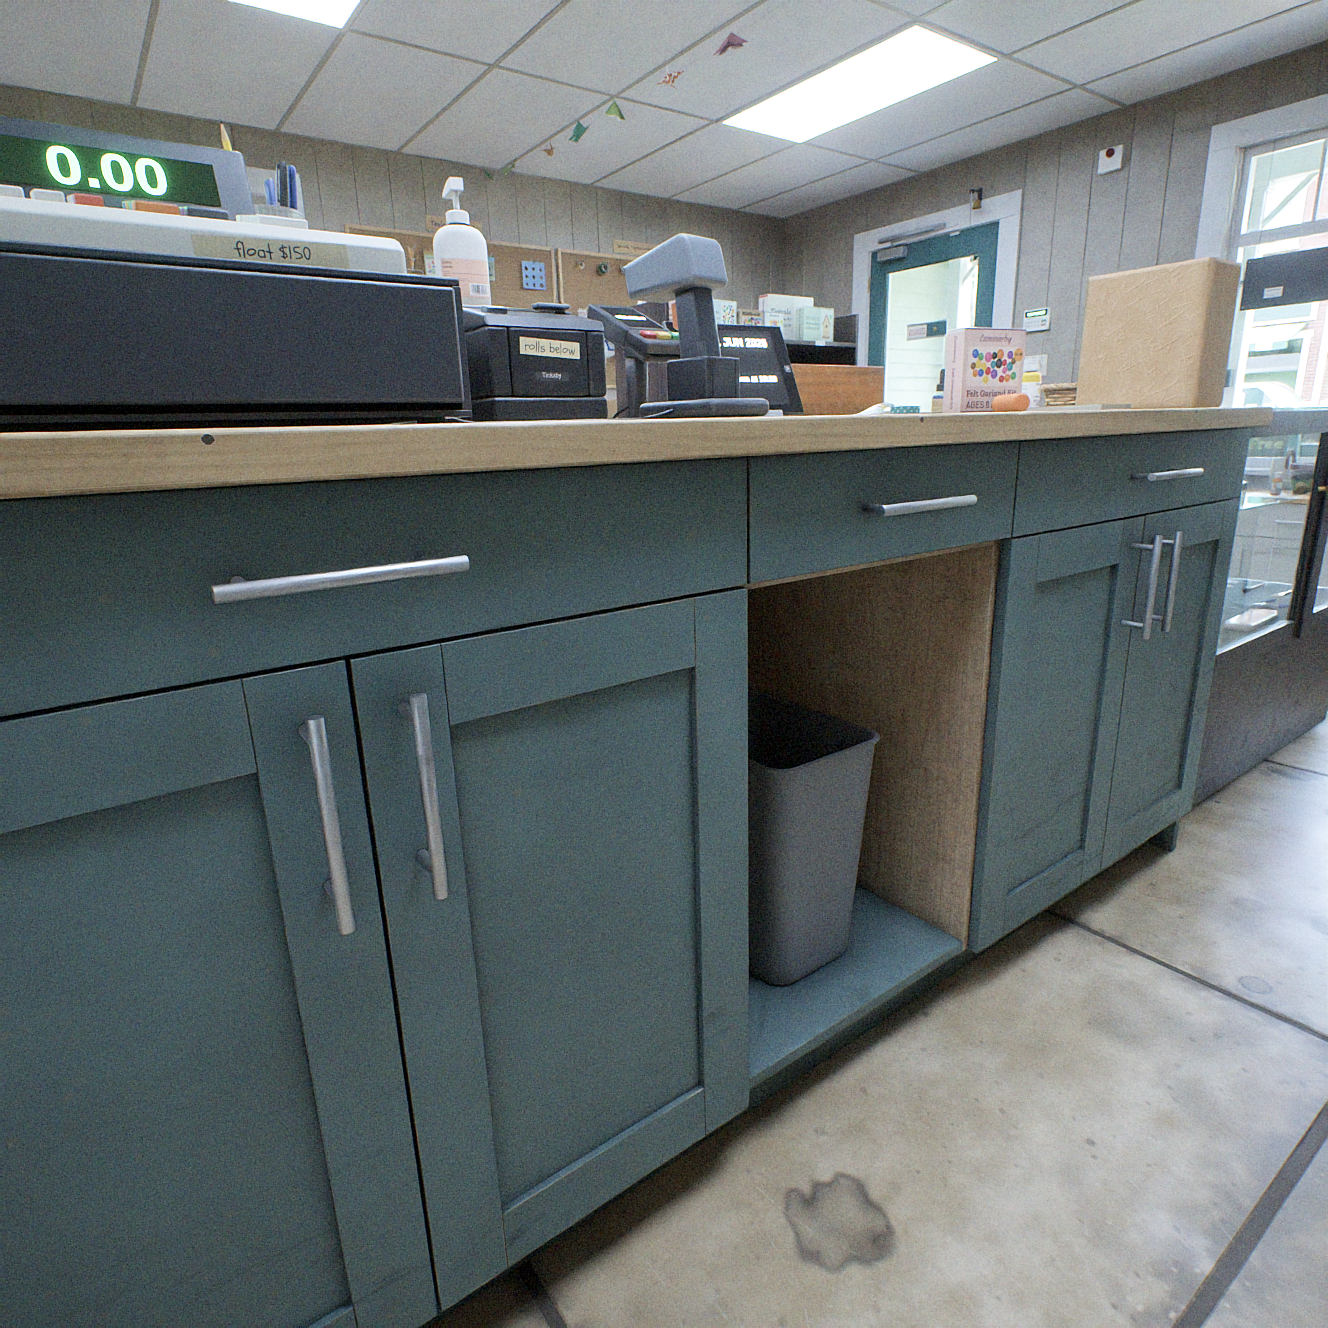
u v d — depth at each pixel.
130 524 0.499
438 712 0.645
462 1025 0.718
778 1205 0.972
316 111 3.789
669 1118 0.907
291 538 0.556
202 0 2.818
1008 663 1.146
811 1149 1.046
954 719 1.204
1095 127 4.198
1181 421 1.251
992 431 0.963
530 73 3.468
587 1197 0.854
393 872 0.649
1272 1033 1.216
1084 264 4.362
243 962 0.601
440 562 0.578
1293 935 1.442
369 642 0.602
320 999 0.634
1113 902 1.558
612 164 4.670
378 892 0.660
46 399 0.470
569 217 5.010
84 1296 0.581
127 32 3.018
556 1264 0.912
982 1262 0.898
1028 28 3.220
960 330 1.146
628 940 0.827
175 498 0.511
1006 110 4.061
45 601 0.482
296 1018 0.634
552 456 0.628
